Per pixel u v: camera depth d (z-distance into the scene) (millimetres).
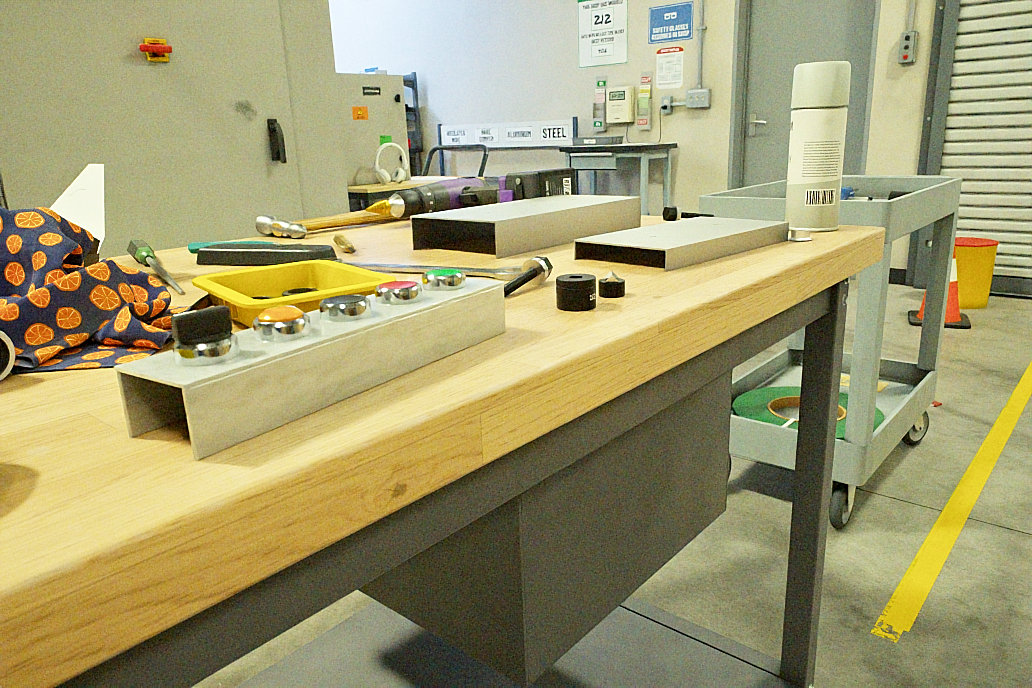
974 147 4171
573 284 559
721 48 5035
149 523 272
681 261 720
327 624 1602
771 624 1546
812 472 1012
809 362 979
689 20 5133
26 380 448
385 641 1237
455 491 452
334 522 332
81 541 261
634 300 594
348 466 334
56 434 361
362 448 339
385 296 446
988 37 4012
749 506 2026
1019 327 3615
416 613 886
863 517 1947
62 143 2152
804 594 1064
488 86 6447
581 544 822
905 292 4430
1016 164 4062
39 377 453
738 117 5136
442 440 378
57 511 284
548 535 770
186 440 347
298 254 811
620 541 889
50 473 318
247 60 2537
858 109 4712
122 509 283
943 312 2213
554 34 5881
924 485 2103
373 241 993
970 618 1540
